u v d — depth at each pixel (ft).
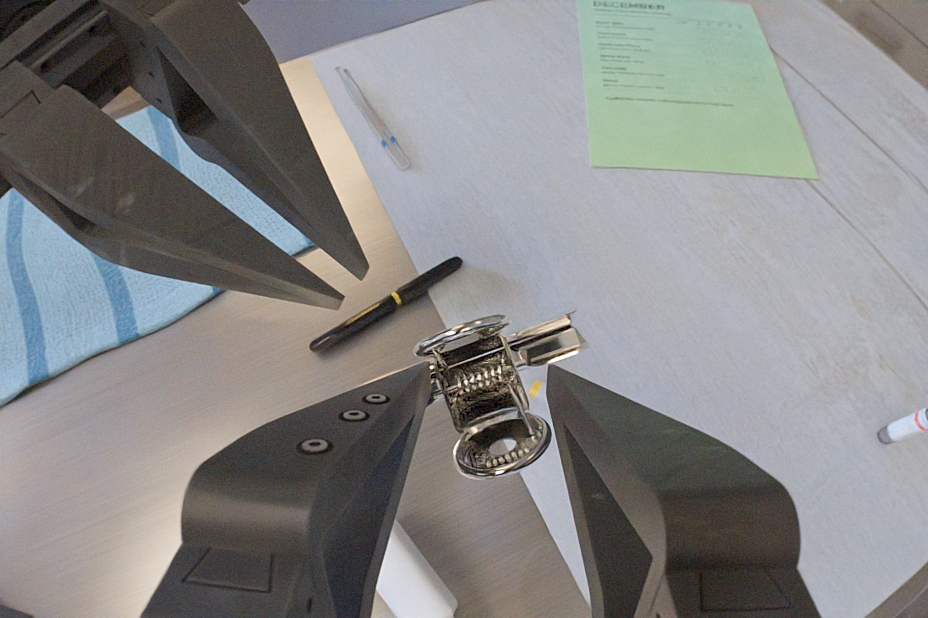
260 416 1.217
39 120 0.303
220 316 1.345
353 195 1.518
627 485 0.264
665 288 1.338
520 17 1.887
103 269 1.413
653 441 0.286
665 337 1.274
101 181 0.324
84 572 1.052
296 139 0.405
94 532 1.094
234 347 1.302
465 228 1.446
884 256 1.365
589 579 0.336
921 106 1.652
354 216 1.482
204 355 1.294
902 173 1.505
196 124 0.489
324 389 1.244
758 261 1.368
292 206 0.449
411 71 1.759
